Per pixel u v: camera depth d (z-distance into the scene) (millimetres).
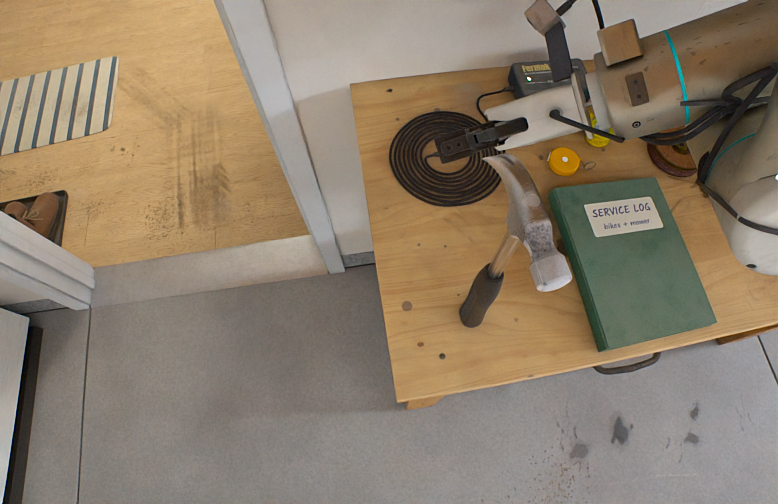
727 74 361
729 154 375
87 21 2207
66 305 1498
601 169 717
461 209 690
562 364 594
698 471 1313
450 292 638
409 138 740
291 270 1611
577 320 618
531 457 1352
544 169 718
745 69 354
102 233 1688
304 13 644
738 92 368
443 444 1375
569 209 656
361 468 1349
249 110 1915
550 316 621
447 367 596
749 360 1450
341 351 1498
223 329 1531
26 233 1281
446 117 756
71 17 2227
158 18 2191
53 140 1874
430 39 729
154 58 2069
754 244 337
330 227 1273
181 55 2070
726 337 1431
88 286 1559
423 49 748
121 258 1643
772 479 1295
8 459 1268
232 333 1525
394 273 650
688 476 1309
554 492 1307
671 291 610
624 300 601
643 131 428
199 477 1336
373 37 708
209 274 1608
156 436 1386
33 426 1393
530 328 615
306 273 1607
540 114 446
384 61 760
